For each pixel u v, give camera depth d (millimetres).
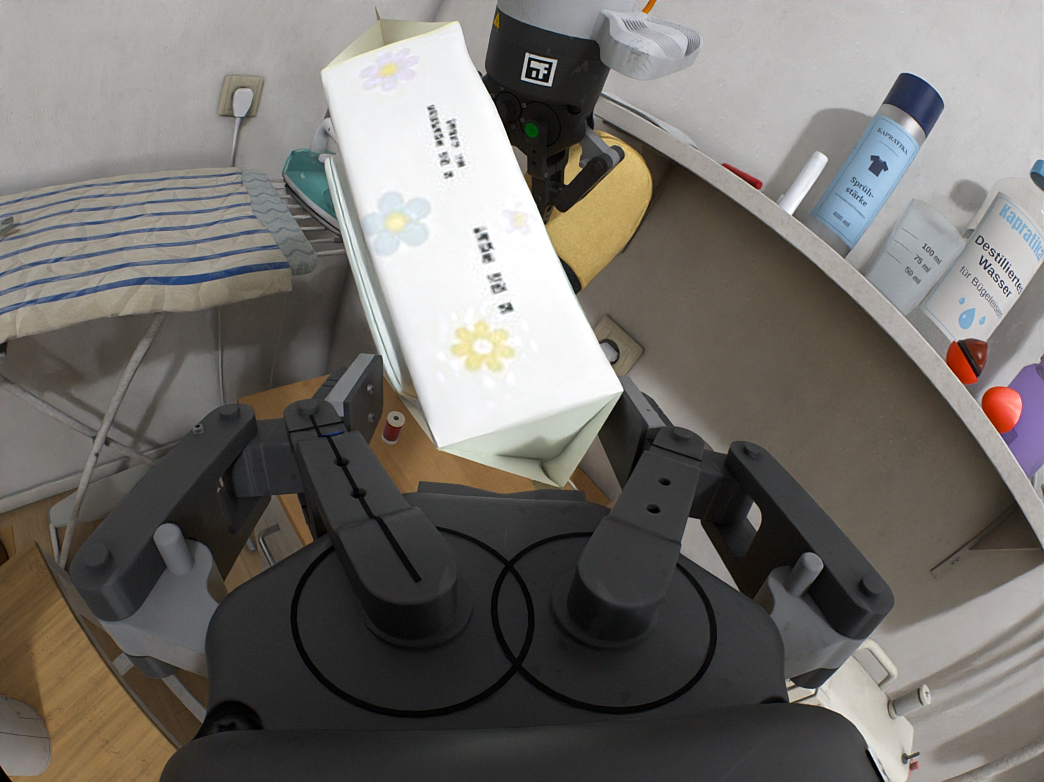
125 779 165
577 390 120
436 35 123
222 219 507
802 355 455
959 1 173
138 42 340
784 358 471
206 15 396
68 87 290
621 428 122
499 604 52
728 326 511
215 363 965
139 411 841
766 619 51
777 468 90
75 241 329
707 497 98
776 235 442
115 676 245
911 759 215
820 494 467
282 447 83
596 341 127
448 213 122
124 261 360
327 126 613
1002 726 231
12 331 223
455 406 115
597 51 179
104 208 393
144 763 195
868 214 300
